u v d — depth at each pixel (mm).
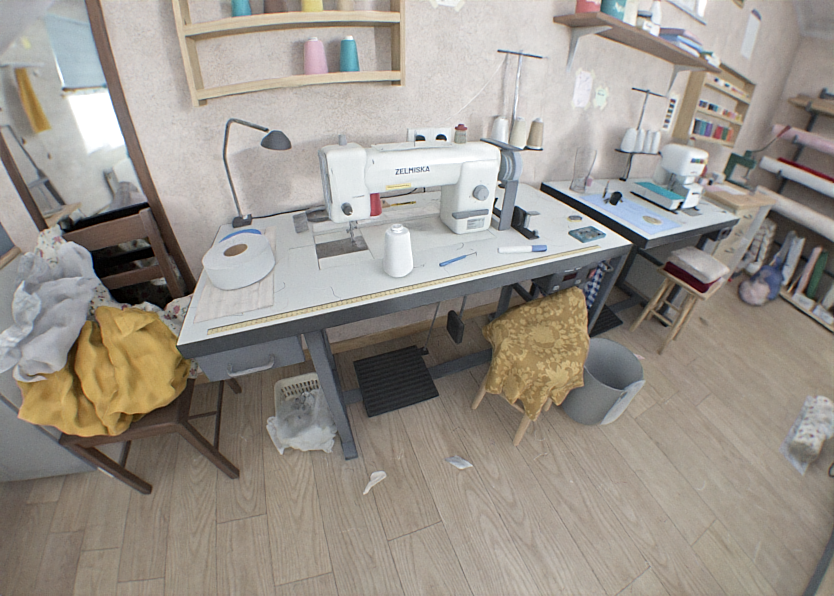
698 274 1110
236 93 652
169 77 623
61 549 603
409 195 1060
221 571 685
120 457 925
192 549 721
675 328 1280
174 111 678
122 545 677
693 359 1337
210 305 571
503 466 1000
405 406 1137
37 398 496
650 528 756
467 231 803
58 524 663
